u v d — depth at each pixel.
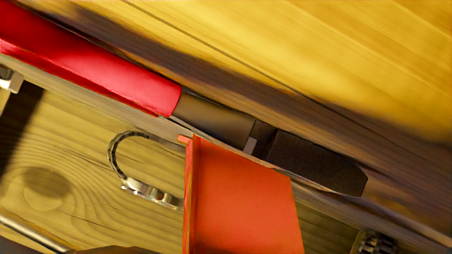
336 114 0.205
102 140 0.837
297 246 0.387
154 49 0.226
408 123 0.188
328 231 0.974
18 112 0.795
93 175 0.835
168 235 0.879
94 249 0.131
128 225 0.857
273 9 0.168
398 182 0.295
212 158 0.380
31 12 0.252
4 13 0.245
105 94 0.303
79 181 0.829
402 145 0.210
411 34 0.184
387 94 0.183
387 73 0.183
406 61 0.184
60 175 0.820
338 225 0.980
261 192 0.382
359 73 0.179
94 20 0.220
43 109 0.806
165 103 0.272
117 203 0.850
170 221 0.879
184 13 0.164
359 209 0.552
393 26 0.182
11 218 0.139
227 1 0.163
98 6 0.196
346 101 0.183
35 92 0.801
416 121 0.189
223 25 0.165
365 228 0.821
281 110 0.239
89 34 0.251
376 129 0.202
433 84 0.189
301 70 0.175
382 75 0.182
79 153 0.827
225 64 0.201
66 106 0.817
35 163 0.807
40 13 0.251
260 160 0.287
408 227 0.523
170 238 0.880
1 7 0.245
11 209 0.800
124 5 0.181
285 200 0.382
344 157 0.289
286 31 0.170
